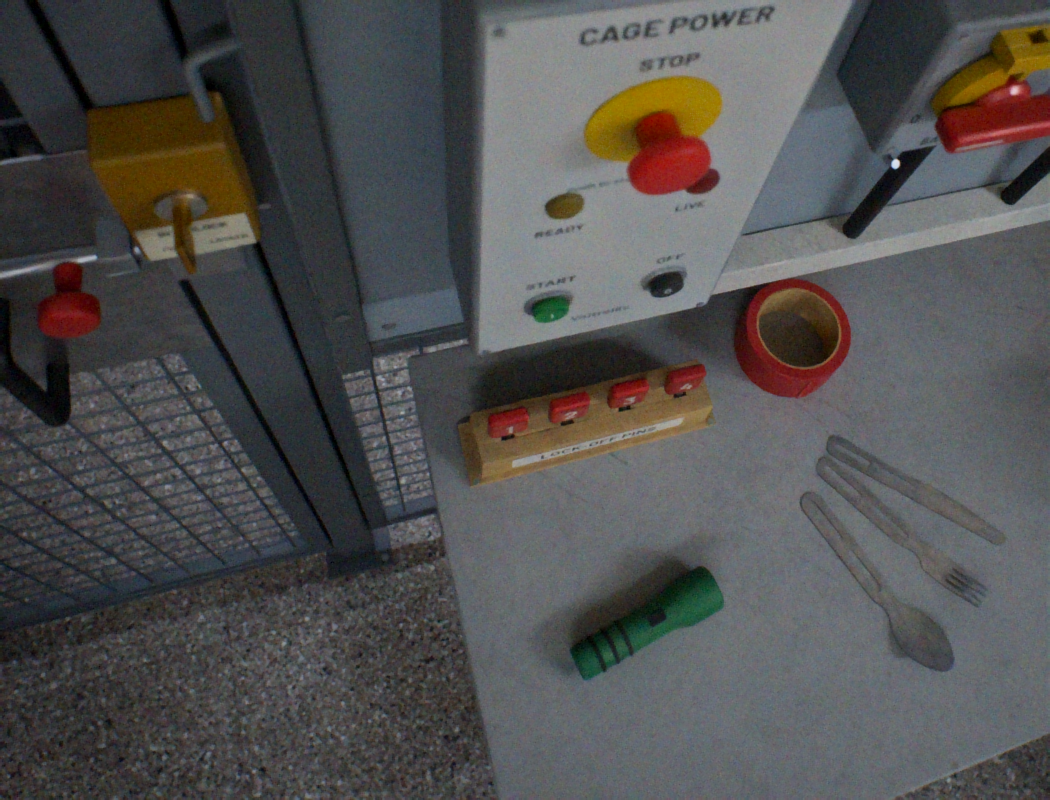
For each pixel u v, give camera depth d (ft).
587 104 1.562
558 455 2.802
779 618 2.746
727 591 2.757
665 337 3.097
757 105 1.724
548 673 2.574
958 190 3.133
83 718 4.647
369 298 2.540
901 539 2.913
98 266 2.063
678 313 3.145
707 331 3.133
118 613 4.893
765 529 2.861
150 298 2.386
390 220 2.240
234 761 4.680
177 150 1.714
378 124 1.917
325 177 1.928
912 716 2.680
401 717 4.903
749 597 2.759
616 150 1.700
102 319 2.401
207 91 1.847
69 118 1.780
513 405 2.755
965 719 2.700
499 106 1.494
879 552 2.887
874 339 3.225
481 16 1.318
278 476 3.831
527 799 2.425
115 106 1.731
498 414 2.586
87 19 1.553
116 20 1.574
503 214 1.784
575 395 2.649
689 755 2.538
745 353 3.024
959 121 1.936
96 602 4.671
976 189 3.143
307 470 3.769
